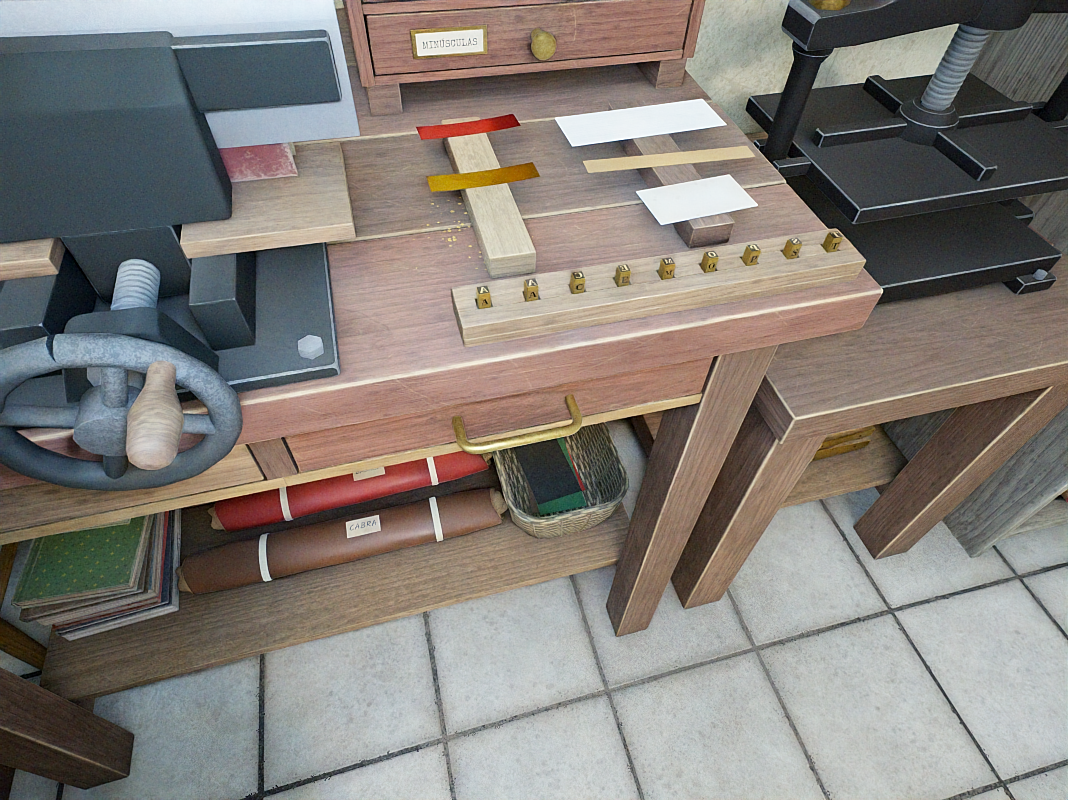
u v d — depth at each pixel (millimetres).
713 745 1065
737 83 1029
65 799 992
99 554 913
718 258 469
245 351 419
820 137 756
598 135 593
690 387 621
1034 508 1145
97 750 938
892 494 1198
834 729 1088
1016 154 766
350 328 453
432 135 580
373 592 1013
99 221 395
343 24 770
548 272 500
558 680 1118
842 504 1365
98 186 382
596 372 481
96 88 353
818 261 487
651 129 603
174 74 359
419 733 1059
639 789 1021
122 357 312
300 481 568
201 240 404
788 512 1347
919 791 1038
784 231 545
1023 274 845
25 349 301
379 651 1138
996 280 839
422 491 1132
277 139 419
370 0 561
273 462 538
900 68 1093
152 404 298
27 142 359
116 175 381
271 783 1010
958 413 1022
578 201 562
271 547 1003
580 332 460
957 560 1294
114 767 973
